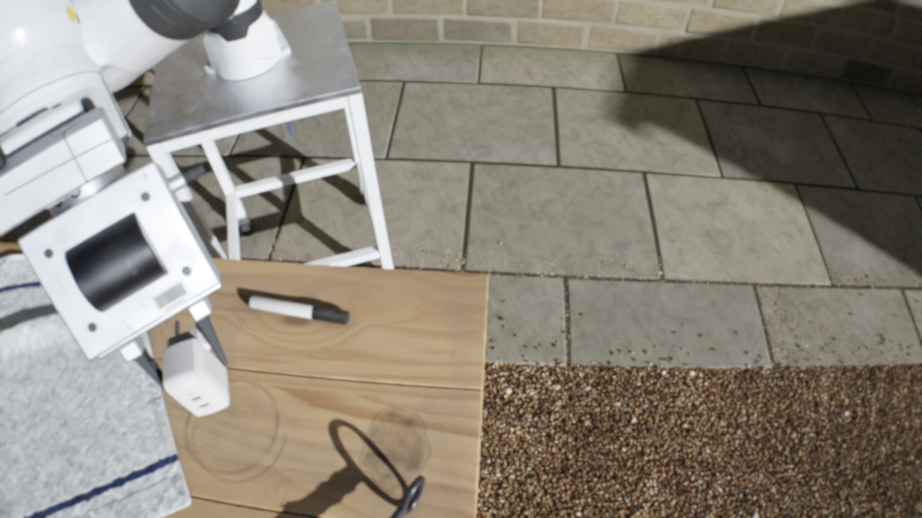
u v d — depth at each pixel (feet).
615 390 4.645
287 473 1.863
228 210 5.014
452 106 6.936
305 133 6.647
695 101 7.088
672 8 7.058
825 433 4.319
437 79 7.286
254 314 2.269
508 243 5.615
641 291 5.257
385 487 1.844
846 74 7.489
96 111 0.725
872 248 5.571
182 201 3.570
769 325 5.003
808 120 6.935
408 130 6.660
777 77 7.541
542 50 7.737
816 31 6.999
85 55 0.978
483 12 7.375
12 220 0.663
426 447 1.937
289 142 6.553
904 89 7.514
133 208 1.013
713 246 5.587
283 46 3.650
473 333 2.225
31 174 0.659
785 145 6.597
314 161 6.345
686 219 5.811
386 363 2.142
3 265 2.353
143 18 1.036
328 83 3.391
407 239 5.647
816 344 4.855
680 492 4.082
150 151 3.169
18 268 2.367
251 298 2.251
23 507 1.665
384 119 6.782
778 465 4.176
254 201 5.968
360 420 1.997
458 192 6.036
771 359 4.782
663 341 4.923
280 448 1.920
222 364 1.193
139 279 0.989
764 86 7.380
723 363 4.769
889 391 4.510
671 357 4.822
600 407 4.572
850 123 6.943
